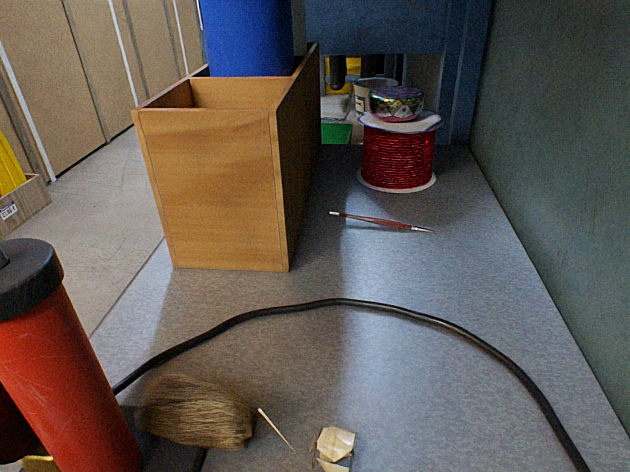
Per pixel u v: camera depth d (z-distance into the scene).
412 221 0.606
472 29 0.741
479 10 0.724
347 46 0.915
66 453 0.249
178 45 3.432
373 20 0.882
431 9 0.861
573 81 0.450
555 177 0.485
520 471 0.305
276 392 0.369
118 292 1.345
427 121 0.665
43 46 1.992
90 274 1.431
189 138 0.431
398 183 0.683
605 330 0.379
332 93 3.361
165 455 0.311
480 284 0.483
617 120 0.370
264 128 0.417
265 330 0.432
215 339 0.424
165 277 0.513
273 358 0.401
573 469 0.305
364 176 0.721
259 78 0.530
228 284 0.497
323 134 1.891
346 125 1.855
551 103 0.501
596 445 0.320
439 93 0.913
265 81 0.531
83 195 1.946
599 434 0.327
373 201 0.661
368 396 0.362
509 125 0.642
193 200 0.471
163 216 0.487
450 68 0.881
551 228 0.491
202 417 0.302
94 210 1.819
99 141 2.438
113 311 0.464
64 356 0.221
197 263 0.521
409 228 0.583
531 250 0.546
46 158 2.024
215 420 0.300
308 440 0.330
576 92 0.443
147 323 0.446
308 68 0.633
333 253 0.544
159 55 3.120
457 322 0.433
